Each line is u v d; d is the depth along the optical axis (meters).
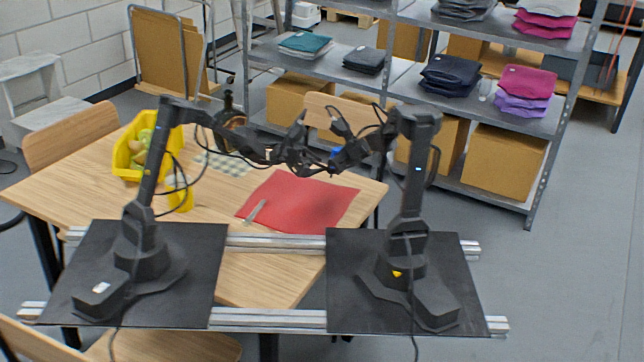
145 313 1.264
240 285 1.419
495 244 2.786
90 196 1.698
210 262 1.416
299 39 3.322
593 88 3.967
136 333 1.635
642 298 2.523
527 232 2.883
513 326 2.339
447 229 2.866
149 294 1.310
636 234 2.922
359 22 5.452
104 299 1.221
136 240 1.309
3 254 2.528
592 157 3.580
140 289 1.312
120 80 3.932
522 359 2.197
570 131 3.869
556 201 3.137
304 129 1.529
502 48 4.564
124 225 1.324
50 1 3.258
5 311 2.253
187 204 1.644
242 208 1.686
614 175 3.409
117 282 1.265
